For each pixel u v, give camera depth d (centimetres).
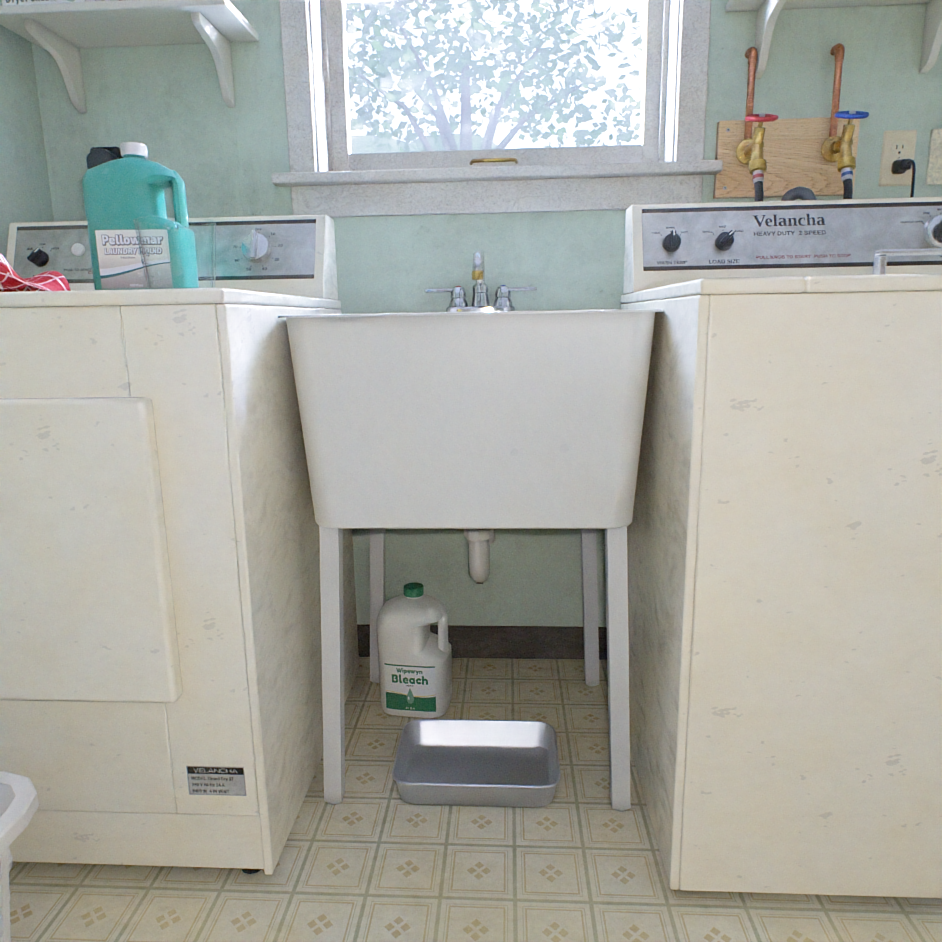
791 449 93.7
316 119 164.4
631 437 113.7
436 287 170.5
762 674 100.3
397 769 135.6
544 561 182.9
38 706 108.7
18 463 97.3
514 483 116.3
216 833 112.2
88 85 165.7
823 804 103.9
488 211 165.0
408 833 124.9
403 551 184.6
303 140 163.9
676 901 109.4
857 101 157.1
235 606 103.4
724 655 100.1
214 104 165.0
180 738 108.4
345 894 111.8
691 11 153.9
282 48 160.2
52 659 103.1
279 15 160.3
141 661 102.3
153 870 117.4
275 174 163.1
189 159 167.8
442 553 184.1
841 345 90.6
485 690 172.4
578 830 124.9
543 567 183.2
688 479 96.2
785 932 103.7
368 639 189.3
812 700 100.7
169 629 101.7
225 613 103.7
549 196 163.5
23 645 102.9
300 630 128.0
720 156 159.2
